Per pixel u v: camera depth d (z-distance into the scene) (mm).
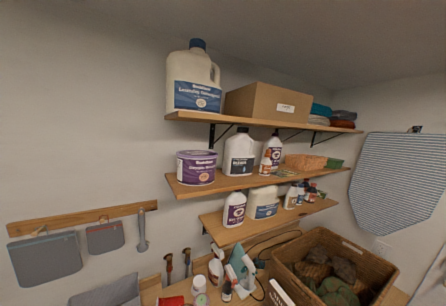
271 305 620
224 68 612
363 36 449
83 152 474
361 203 848
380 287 740
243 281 741
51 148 437
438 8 341
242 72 654
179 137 604
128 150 532
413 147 677
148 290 707
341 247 883
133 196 584
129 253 642
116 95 473
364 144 824
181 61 395
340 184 992
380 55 547
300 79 829
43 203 463
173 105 424
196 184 491
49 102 410
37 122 410
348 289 671
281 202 947
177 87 411
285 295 576
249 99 485
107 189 535
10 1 339
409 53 524
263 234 1060
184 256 792
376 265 758
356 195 866
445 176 610
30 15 357
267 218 762
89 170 495
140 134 535
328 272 849
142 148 551
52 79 401
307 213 832
